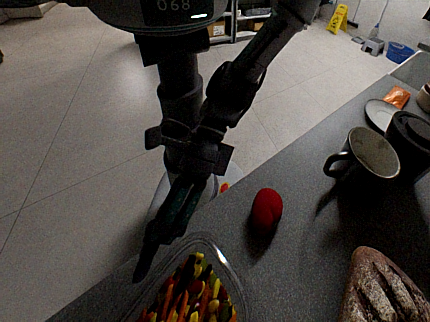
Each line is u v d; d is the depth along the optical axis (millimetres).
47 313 571
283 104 1548
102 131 1115
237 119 224
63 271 644
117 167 955
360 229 252
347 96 1772
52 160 941
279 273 207
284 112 1468
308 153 342
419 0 2526
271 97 1604
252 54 233
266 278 202
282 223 246
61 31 2086
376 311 140
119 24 267
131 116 1236
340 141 377
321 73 2083
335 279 209
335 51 2691
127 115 1238
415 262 231
